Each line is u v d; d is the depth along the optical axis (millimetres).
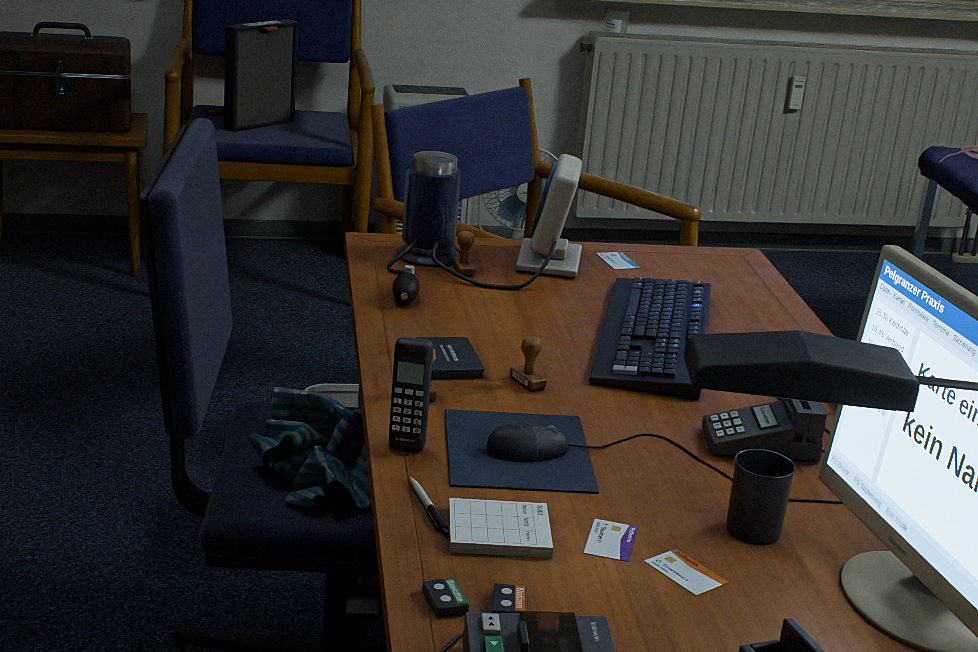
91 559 2992
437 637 1556
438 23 4707
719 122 4872
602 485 1903
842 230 5257
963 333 1566
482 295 2497
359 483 2317
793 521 1860
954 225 5182
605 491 1889
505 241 2769
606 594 1663
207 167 2287
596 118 4790
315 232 4892
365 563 2211
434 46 4734
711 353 1328
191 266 2113
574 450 1982
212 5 4462
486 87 4817
